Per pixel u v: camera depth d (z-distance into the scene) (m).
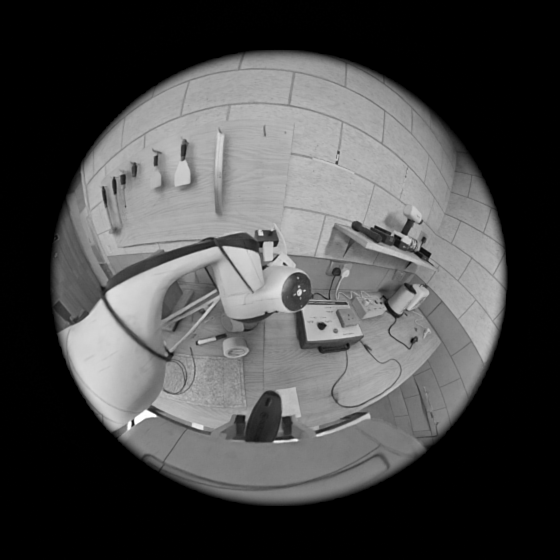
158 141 0.139
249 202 0.393
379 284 0.774
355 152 0.270
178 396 0.196
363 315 0.551
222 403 0.228
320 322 0.432
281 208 0.417
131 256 0.458
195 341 0.370
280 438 0.196
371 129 0.175
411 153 0.179
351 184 0.365
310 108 0.161
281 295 0.182
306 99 0.131
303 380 0.328
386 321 0.552
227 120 0.183
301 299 0.198
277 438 0.197
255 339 0.445
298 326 0.500
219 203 0.356
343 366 0.366
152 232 0.390
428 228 0.442
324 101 0.128
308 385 0.312
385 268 0.669
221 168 0.278
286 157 0.293
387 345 0.422
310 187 0.386
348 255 0.593
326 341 0.392
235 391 0.271
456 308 0.276
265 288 0.200
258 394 0.277
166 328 0.366
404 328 0.498
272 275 0.222
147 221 0.348
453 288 0.324
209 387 0.259
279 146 0.265
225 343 0.339
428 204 0.334
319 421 0.204
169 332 0.374
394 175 0.295
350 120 0.172
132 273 0.058
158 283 0.079
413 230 0.471
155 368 0.052
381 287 0.795
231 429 0.051
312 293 0.706
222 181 0.329
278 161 0.302
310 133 0.240
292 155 0.304
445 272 0.405
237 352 0.372
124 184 0.168
